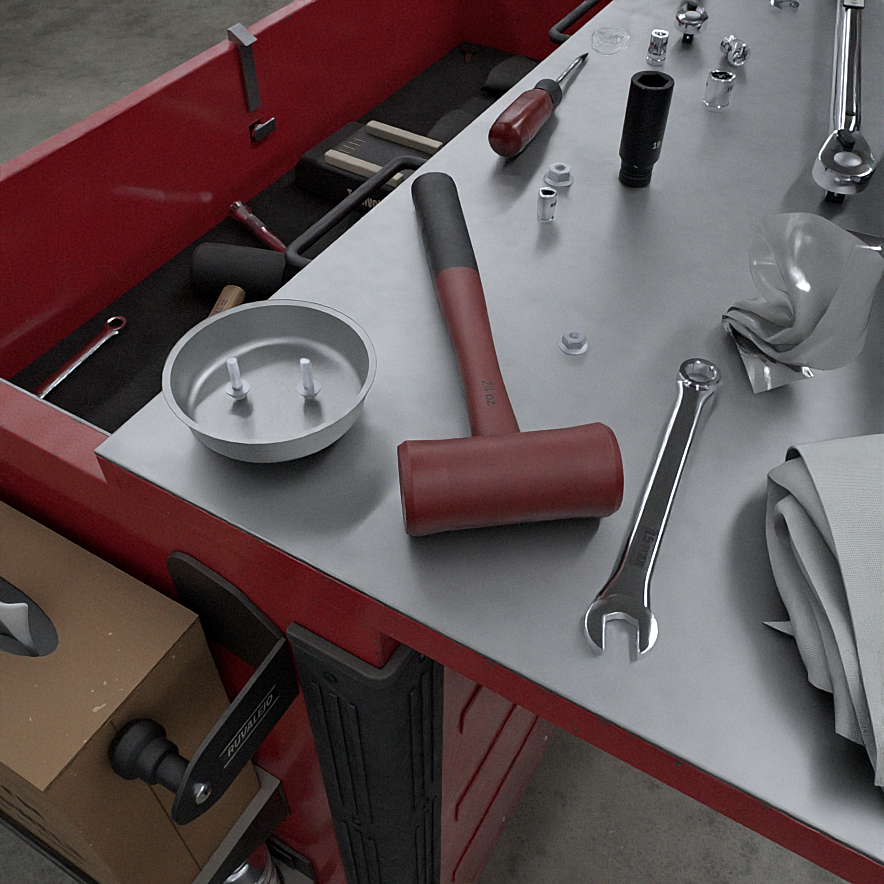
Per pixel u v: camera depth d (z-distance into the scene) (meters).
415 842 0.705
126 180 0.856
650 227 0.632
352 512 0.455
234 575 0.502
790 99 0.766
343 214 0.671
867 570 0.380
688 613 0.415
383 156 1.005
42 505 0.599
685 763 0.371
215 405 0.492
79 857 0.614
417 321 0.560
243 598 0.509
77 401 0.803
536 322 0.559
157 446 0.486
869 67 0.809
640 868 1.438
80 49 3.514
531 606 0.417
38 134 3.052
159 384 0.819
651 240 0.621
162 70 3.391
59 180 0.788
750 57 0.822
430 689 0.559
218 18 3.724
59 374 0.819
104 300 0.891
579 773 1.544
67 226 0.815
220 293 0.872
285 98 1.018
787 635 0.407
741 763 0.366
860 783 0.361
